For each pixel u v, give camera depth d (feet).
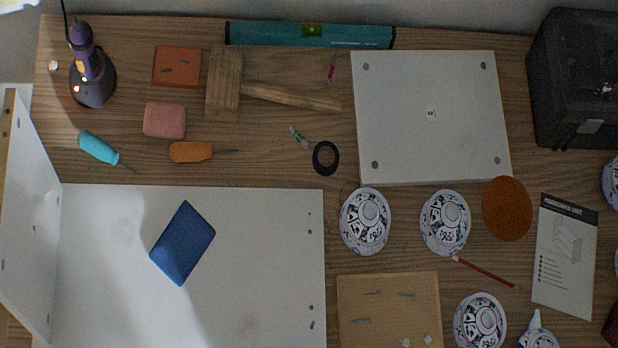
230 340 4.573
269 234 4.819
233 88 4.972
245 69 5.238
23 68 5.937
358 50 5.400
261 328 4.621
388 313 4.799
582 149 5.380
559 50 4.930
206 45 5.260
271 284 4.717
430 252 4.980
